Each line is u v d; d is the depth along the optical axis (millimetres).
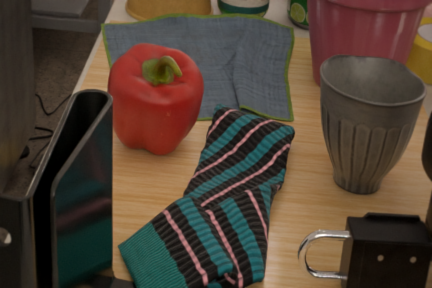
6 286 374
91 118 460
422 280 487
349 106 563
